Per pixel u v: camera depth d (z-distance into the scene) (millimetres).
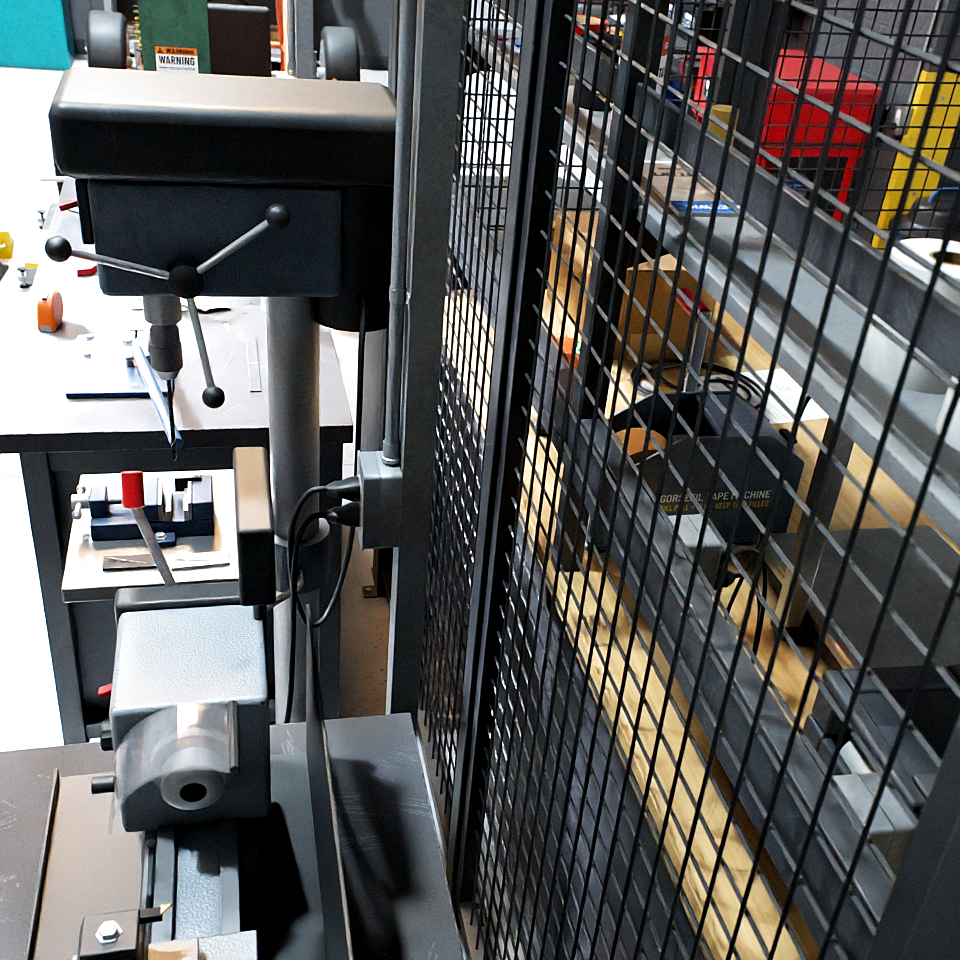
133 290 1410
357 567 3182
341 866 1000
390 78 2419
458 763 2002
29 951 1159
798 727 826
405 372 1339
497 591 1731
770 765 1037
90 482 1752
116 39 6300
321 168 1353
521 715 2100
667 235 1312
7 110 6802
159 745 1108
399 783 1408
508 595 1673
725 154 897
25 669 2725
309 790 1382
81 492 1642
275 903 1242
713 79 914
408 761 1441
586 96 1787
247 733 1133
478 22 10768
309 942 1205
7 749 2506
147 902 1131
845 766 1244
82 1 8035
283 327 1516
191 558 1597
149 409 2048
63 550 2146
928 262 657
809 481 1979
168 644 1172
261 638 1194
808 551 1494
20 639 2815
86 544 1614
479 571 1760
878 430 920
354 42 6603
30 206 5455
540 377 1736
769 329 1084
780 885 1224
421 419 1368
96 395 2063
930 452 894
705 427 1816
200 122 1300
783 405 828
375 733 1478
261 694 1120
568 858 1836
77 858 1274
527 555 1911
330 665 2393
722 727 1136
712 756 972
